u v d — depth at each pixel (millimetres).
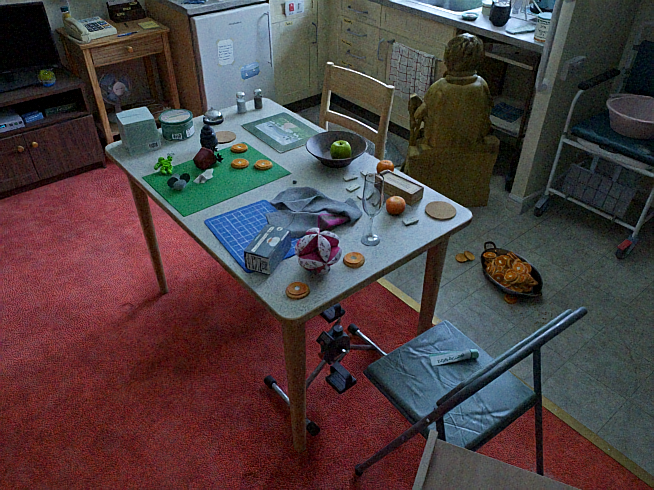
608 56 2804
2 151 2920
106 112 3541
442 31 3028
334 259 1430
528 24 2792
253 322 2353
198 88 3356
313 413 1996
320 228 1622
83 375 2121
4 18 2792
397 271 2625
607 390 2088
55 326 2323
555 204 3097
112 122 3411
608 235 2870
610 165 2698
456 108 2671
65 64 3321
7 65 2917
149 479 1791
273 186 1837
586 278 2598
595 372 2156
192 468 1823
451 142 2785
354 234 1630
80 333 2293
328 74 2437
